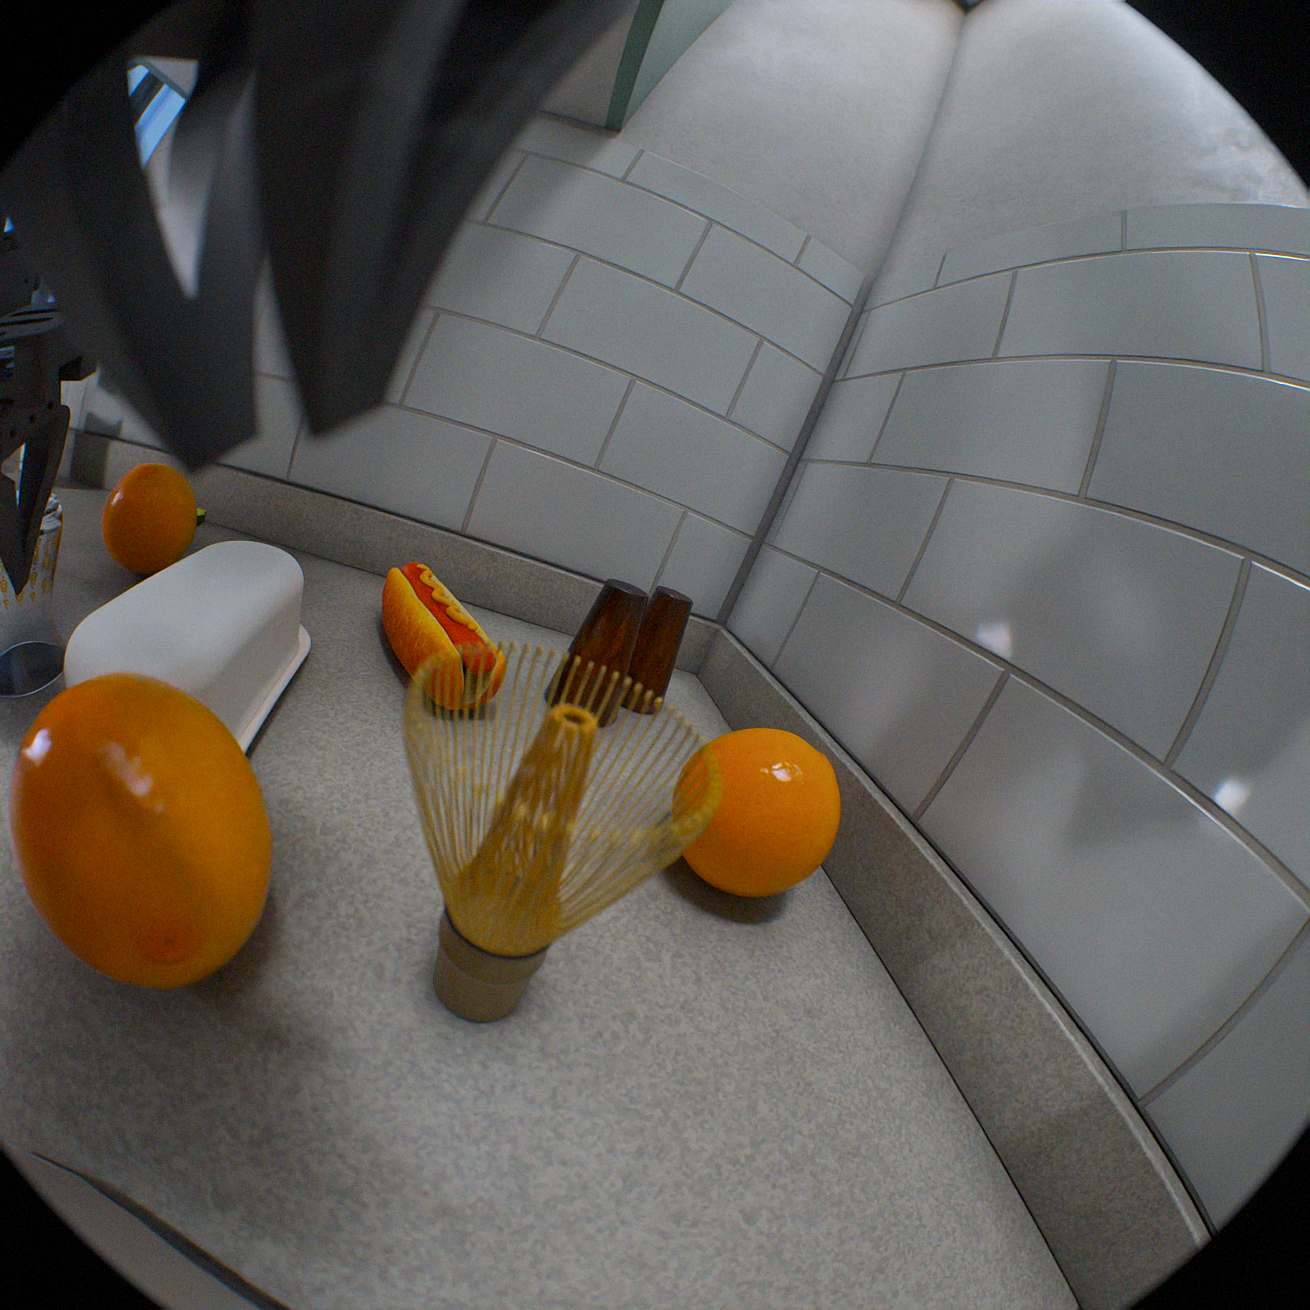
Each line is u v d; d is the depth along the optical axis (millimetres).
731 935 184
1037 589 181
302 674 220
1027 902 141
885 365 334
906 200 324
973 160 210
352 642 275
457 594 424
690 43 192
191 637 110
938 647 239
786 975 170
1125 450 131
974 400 235
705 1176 78
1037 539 185
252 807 83
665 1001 141
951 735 214
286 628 192
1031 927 134
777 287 363
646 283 345
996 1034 116
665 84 234
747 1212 66
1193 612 98
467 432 374
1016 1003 116
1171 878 83
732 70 226
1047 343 174
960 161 228
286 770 159
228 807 73
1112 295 119
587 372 374
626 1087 104
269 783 147
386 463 368
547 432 390
